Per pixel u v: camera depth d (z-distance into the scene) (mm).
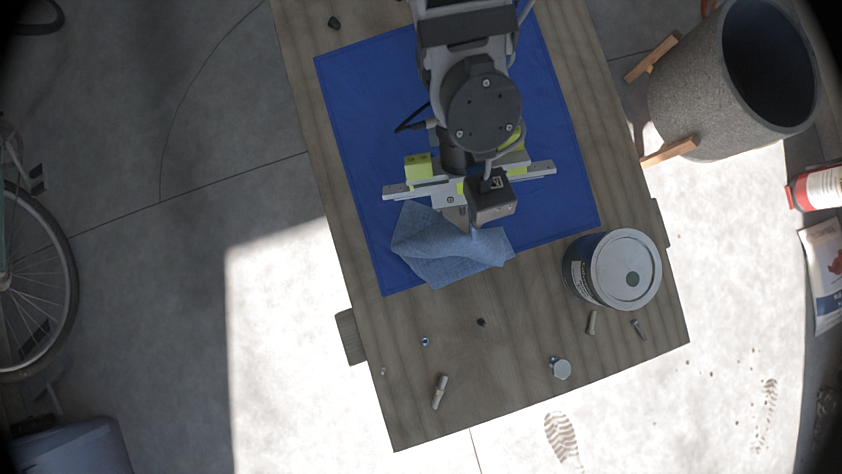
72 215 1415
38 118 1431
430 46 304
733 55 1202
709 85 972
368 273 667
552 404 1387
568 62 682
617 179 674
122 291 1403
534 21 684
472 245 536
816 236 1381
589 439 1382
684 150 1155
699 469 1375
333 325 1398
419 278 666
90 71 1438
